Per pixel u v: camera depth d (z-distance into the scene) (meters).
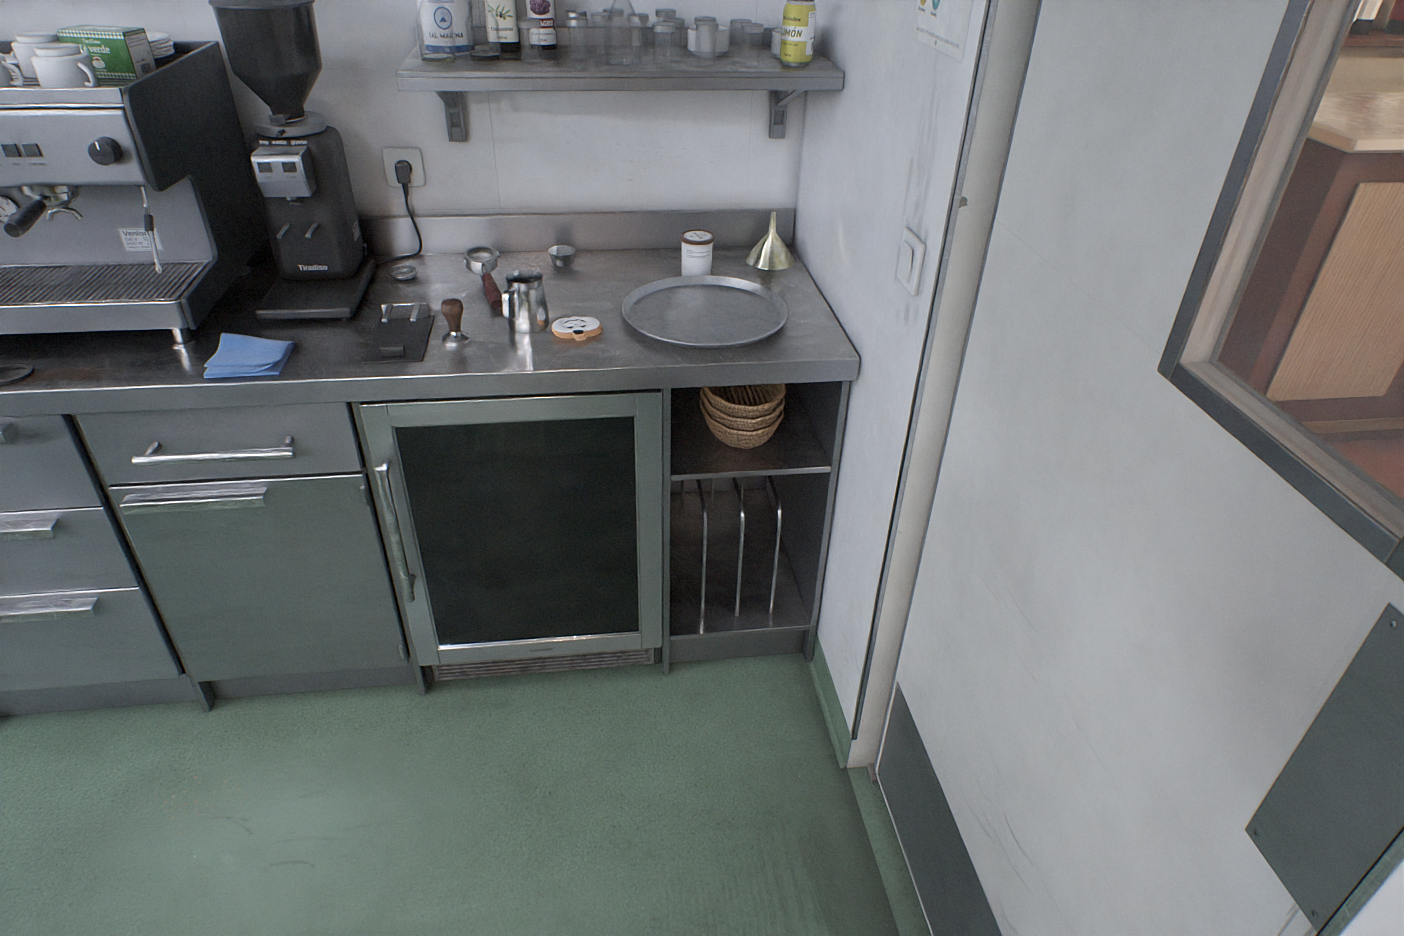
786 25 1.724
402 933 1.672
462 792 1.928
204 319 1.798
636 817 1.887
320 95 1.920
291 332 1.757
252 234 1.928
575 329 1.760
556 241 2.145
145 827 1.842
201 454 1.619
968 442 1.388
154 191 1.674
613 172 2.094
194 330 1.755
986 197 1.270
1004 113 1.204
